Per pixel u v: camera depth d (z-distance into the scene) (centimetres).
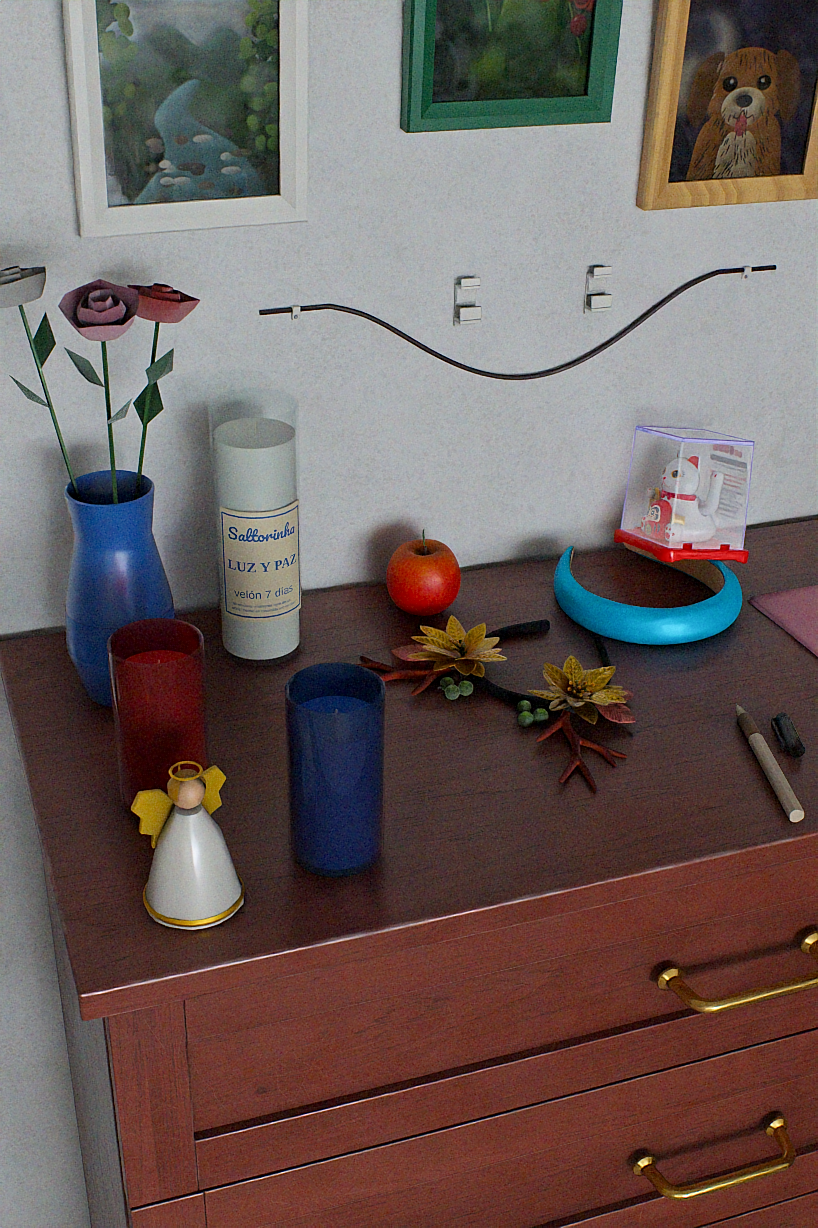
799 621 122.9
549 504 131.8
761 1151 117.1
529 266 120.7
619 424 130.4
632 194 120.8
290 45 104.4
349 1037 96.3
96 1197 131.3
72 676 114.3
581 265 122.2
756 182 122.5
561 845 97.2
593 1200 112.8
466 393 124.1
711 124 119.3
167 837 88.6
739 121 119.9
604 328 125.6
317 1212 103.0
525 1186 109.3
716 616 119.9
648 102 116.9
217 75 104.7
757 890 101.7
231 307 114.0
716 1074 109.4
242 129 107.2
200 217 108.4
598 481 132.4
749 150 121.6
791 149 122.8
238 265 112.7
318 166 111.3
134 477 107.8
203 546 122.4
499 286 120.7
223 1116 95.8
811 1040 111.4
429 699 112.3
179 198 108.3
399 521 127.5
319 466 122.6
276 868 94.7
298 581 114.6
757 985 107.6
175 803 87.9
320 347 117.9
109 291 92.6
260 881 93.6
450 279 119.0
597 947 99.0
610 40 112.2
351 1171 101.1
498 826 98.9
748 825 99.4
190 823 88.2
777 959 107.0
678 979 102.0
